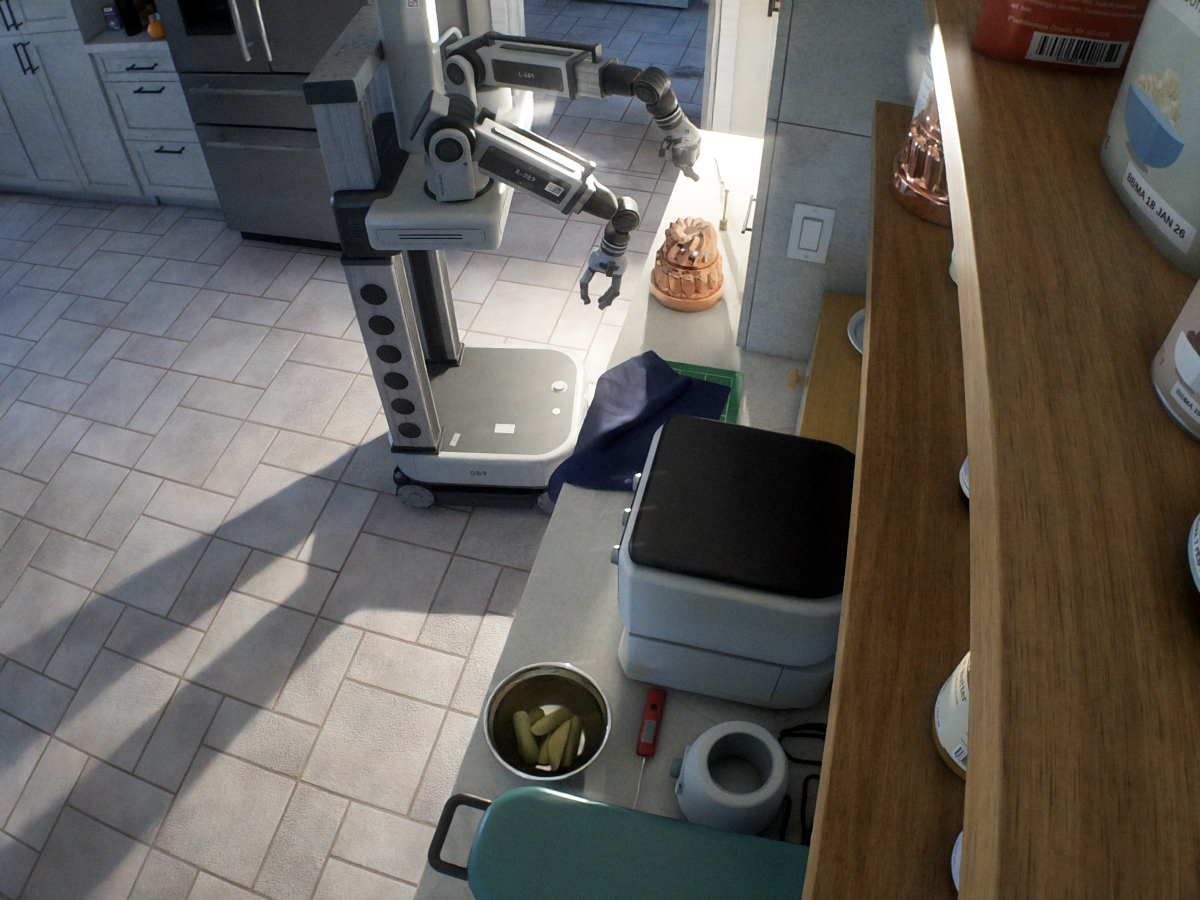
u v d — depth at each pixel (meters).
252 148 2.875
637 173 3.735
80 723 1.980
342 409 2.761
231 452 2.632
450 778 1.950
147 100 3.109
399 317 1.927
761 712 1.144
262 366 2.900
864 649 0.578
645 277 1.780
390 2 1.511
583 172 1.709
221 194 3.169
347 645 2.185
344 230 1.713
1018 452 0.310
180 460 2.606
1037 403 0.328
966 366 0.378
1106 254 0.401
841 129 1.235
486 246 1.660
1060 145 0.479
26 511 2.450
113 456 2.613
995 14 0.544
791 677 1.049
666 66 4.526
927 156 0.894
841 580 0.924
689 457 1.042
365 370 2.884
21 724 1.959
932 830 0.489
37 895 1.654
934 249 0.896
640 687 1.171
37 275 3.315
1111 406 0.327
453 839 1.019
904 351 0.784
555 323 3.049
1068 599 0.266
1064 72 0.561
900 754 0.525
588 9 5.137
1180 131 0.368
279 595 2.282
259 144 2.867
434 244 1.659
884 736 0.534
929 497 0.668
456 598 2.292
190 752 1.955
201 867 1.758
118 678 2.079
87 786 1.864
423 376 2.134
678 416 1.087
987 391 0.334
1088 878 0.203
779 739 1.097
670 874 0.682
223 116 2.863
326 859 1.800
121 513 2.456
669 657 1.085
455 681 2.126
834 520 0.979
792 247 1.419
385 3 1.512
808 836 1.018
